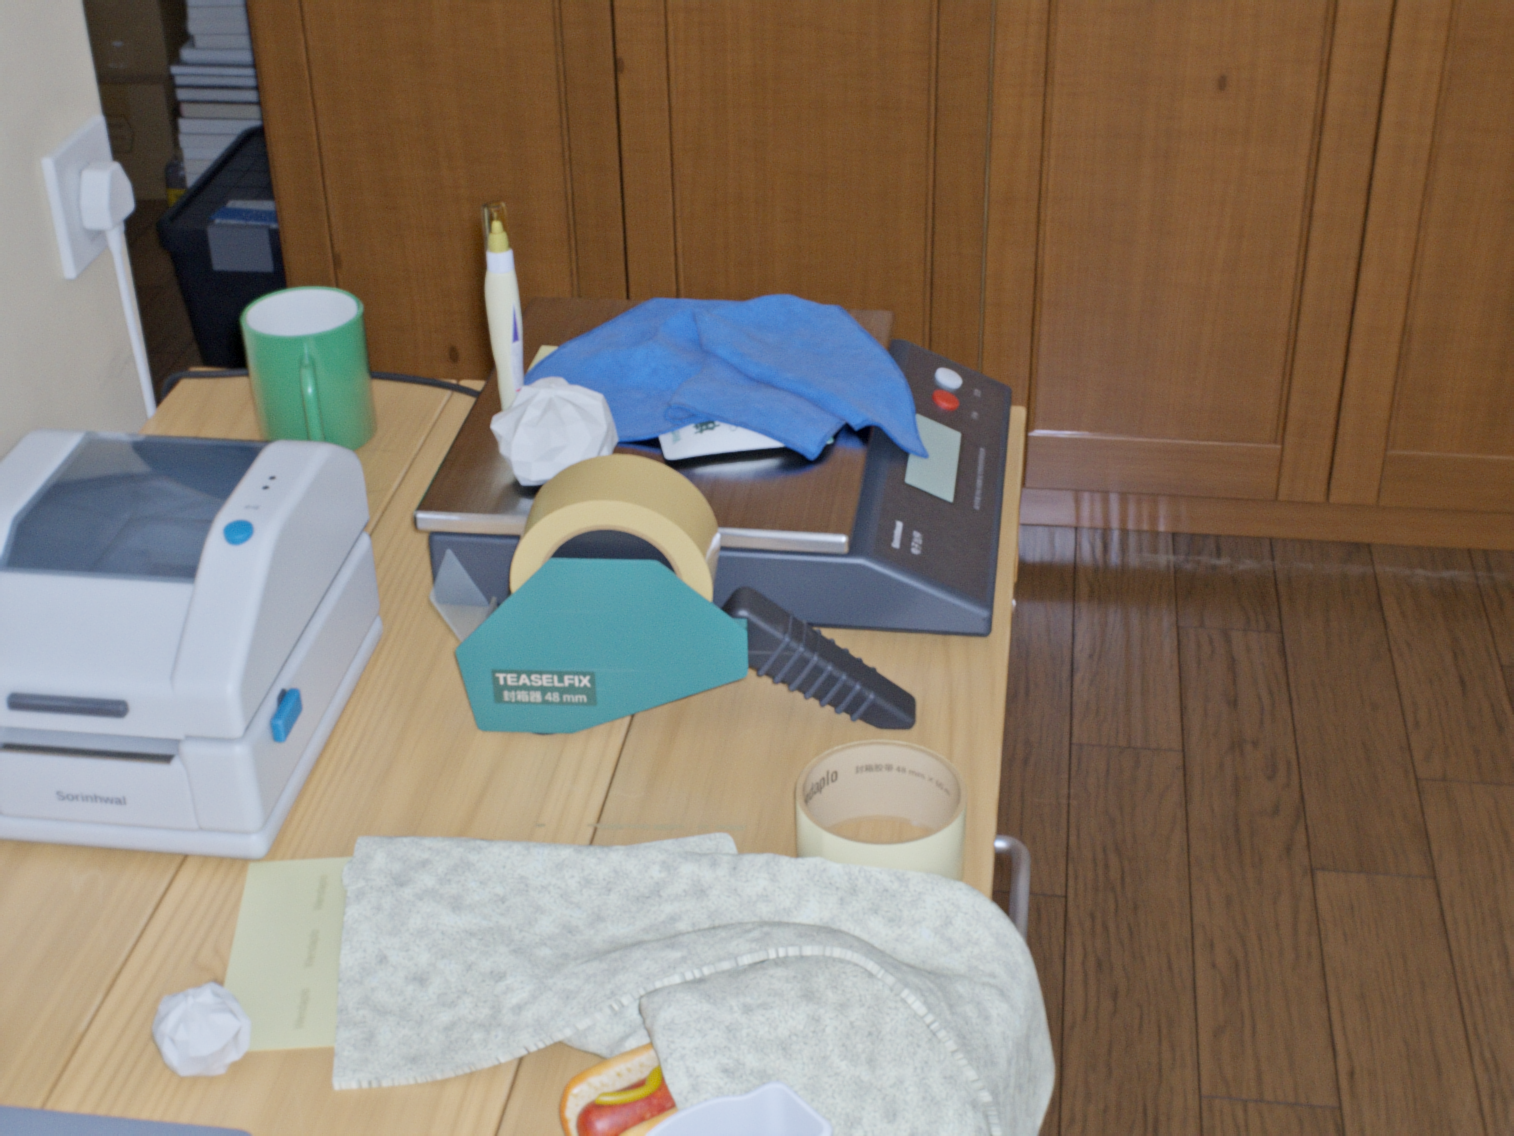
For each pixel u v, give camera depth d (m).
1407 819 2.305
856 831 1.070
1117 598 2.696
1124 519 2.833
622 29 2.523
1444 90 2.427
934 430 1.335
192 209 3.107
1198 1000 2.072
